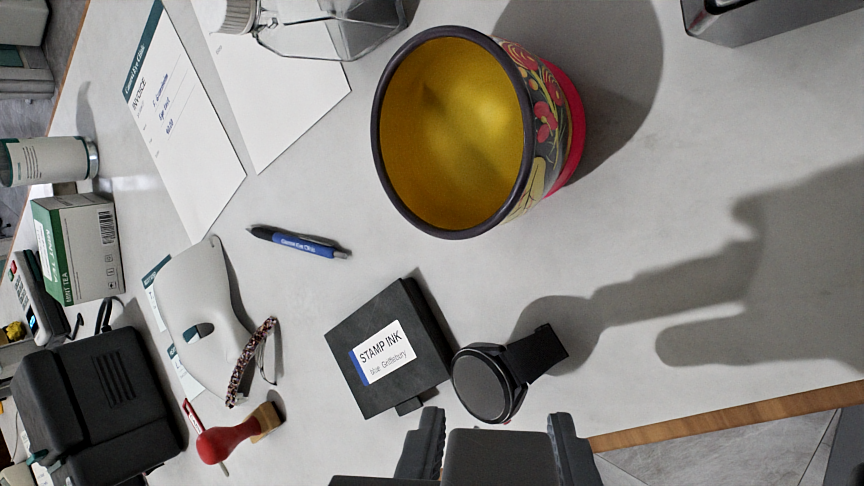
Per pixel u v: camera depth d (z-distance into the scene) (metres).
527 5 0.297
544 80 0.249
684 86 0.256
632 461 1.356
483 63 0.285
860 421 0.772
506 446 0.161
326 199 0.442
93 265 0.723
